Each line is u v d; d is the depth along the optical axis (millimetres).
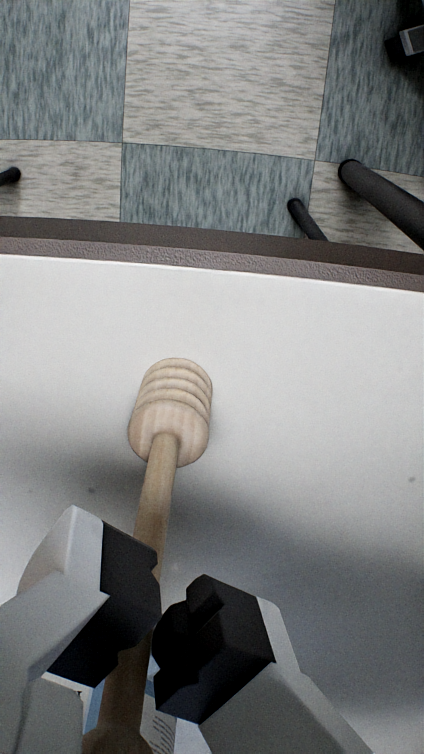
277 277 139
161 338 148
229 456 167
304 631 212
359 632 212
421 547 187
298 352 150
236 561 190
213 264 139
